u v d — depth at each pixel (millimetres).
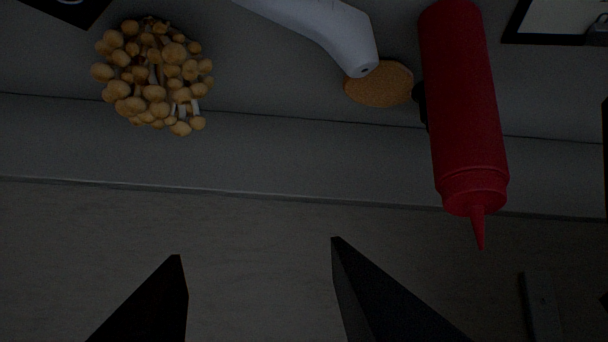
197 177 663
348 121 720
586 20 579
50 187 653
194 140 682
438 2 564
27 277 609
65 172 646
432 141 522
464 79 522
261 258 650
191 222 657
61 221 639
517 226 707
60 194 652
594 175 733
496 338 646
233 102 691
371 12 578
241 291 632
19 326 588
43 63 639
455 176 493
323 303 638
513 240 699
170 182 656
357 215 687
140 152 667
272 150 690
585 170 734
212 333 609
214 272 637
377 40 609
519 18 579
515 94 678
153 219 653
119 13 580
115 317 104
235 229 660
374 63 569
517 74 650
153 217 654
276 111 705
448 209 509
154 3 570
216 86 668
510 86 666
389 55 627
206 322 613
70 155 655
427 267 670
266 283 639
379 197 682
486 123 505
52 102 679
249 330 616
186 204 665
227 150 682
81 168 650
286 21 550
